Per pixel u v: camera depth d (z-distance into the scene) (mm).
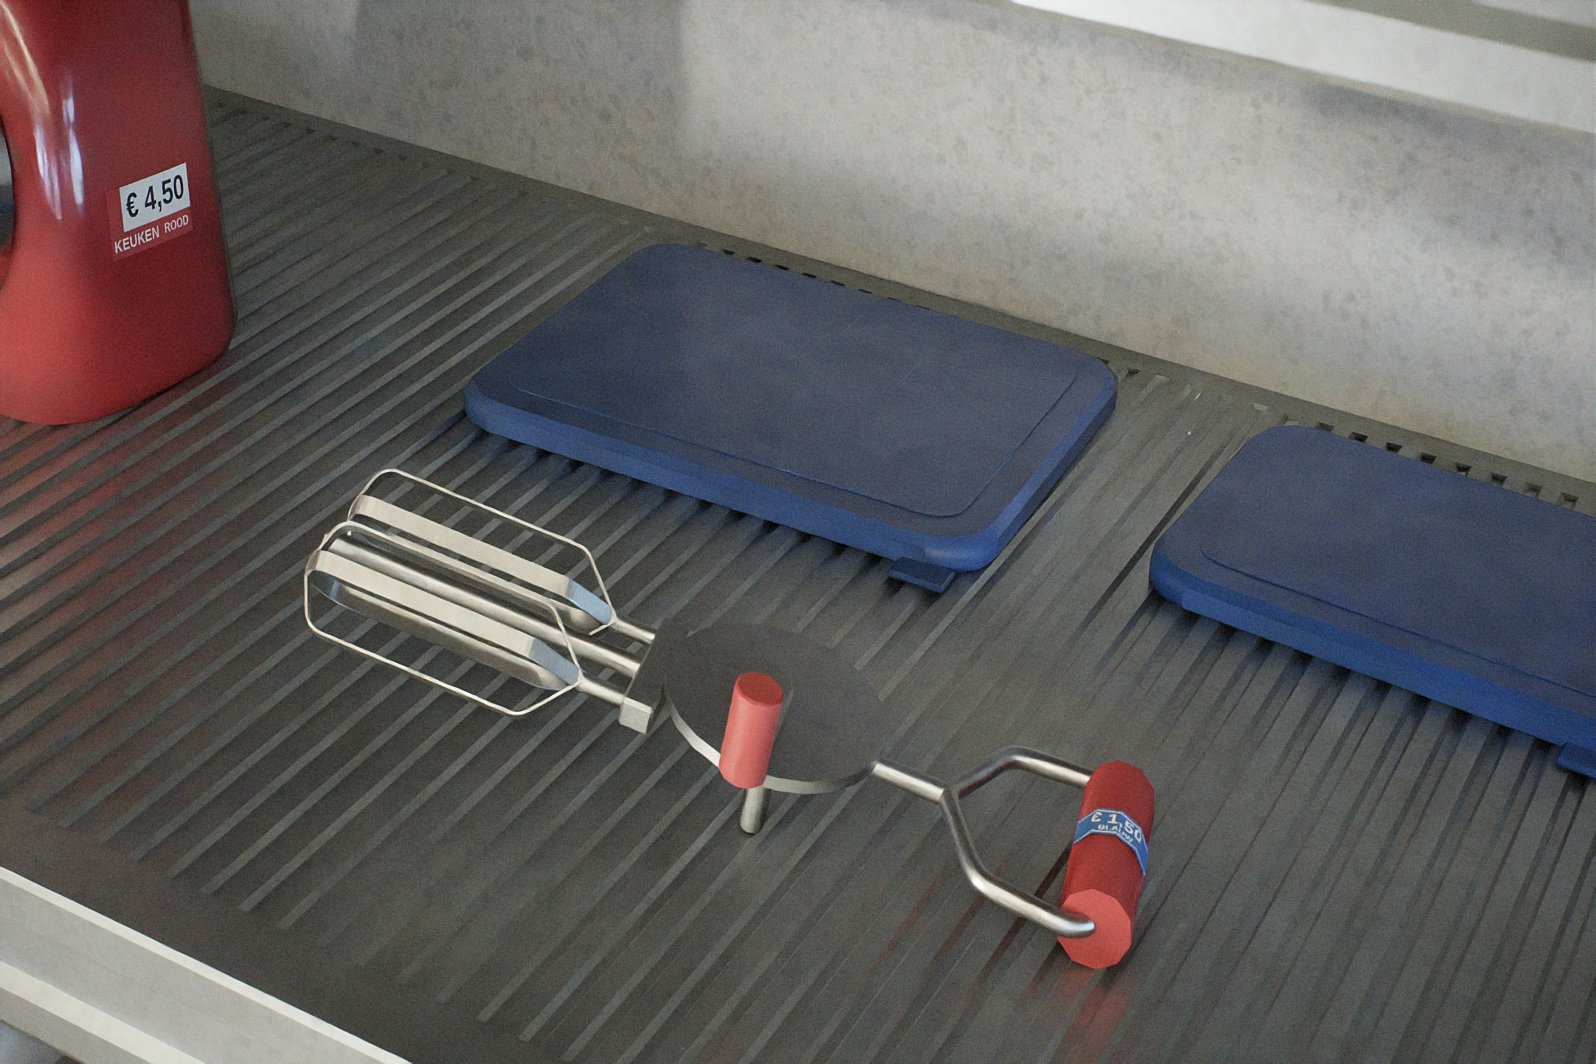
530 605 767
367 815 746
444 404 970
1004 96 1024
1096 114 1006
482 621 712
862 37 1048
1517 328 948
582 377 963
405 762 767
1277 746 794
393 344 1008
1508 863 747
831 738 718
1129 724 801
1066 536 903
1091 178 1016
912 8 1032
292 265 1071
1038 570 883
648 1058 662
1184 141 991
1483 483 924
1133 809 723
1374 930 718
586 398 948
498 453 937
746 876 726
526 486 914
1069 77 1007
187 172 953
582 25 1117
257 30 1212
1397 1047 676
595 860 733
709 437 926
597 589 856
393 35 1172
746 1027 671
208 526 880
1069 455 942
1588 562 877
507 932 702
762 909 717
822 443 926
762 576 872
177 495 902
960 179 1046
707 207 1114
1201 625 853
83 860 719
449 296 1047
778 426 936
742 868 733
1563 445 953
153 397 964
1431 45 434
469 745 775
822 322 1014
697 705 715
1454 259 951
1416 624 837
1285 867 745
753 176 1097
